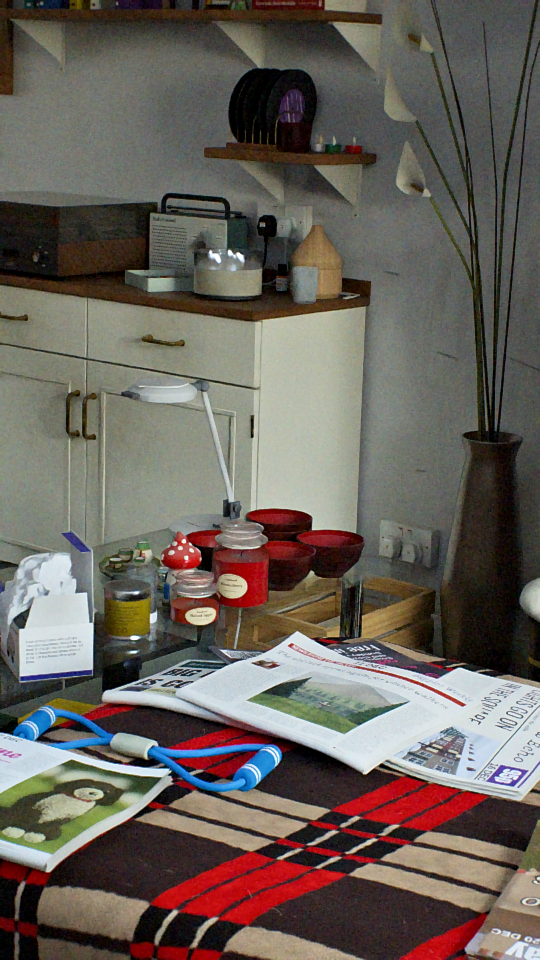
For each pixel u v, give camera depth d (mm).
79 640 2637
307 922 1740
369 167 3981
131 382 4010
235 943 1718
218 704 2236
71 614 2623
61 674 2639
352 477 4097
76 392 4119
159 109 4364
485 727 2196
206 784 2031
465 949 1668
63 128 4591
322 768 2120
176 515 3983
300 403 3901
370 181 3985
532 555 3860
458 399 3922
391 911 1764
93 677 3839
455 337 3902
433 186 3878
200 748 2171
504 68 3717
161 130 4371
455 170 3835
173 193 4239
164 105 4352
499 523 3673
